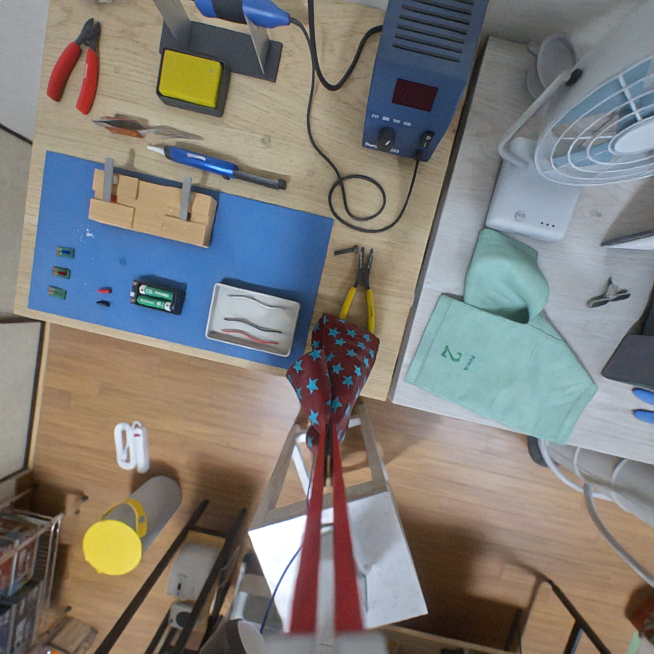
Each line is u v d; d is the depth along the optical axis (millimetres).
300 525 557
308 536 83
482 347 308
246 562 1109
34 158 301
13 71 547
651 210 295
